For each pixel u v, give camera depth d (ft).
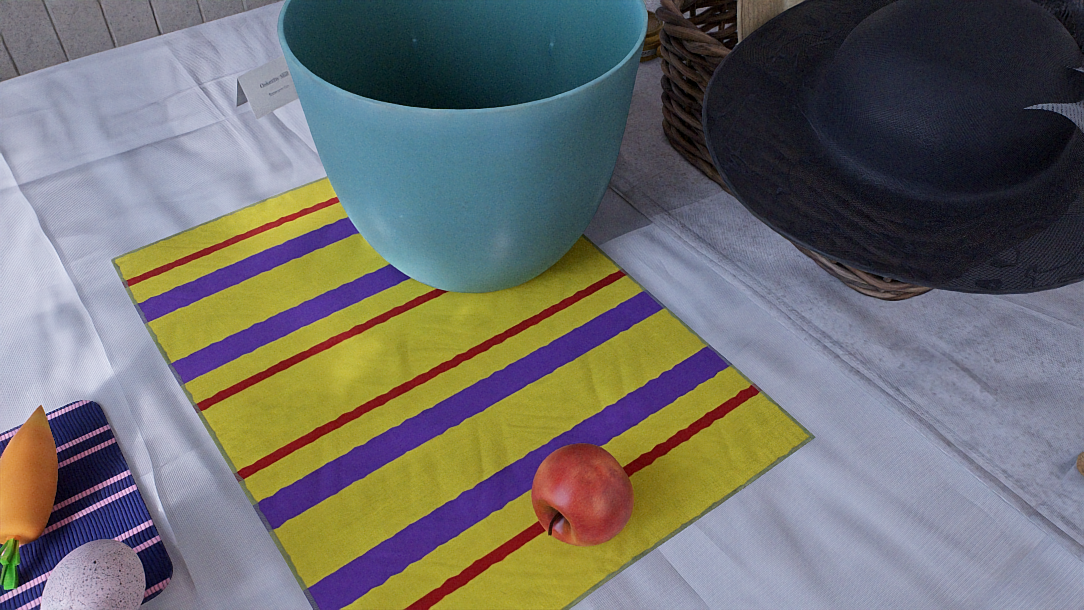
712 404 2.351
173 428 2.268
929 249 2.067
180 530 2.059
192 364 2.421
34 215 2.869
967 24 2.083
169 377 2.390
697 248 2.792
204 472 2.174
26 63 5.521
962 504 2.143
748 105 2.364
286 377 2.393
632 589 1.972
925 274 2.029
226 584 1.964
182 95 3.400
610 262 2.747
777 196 2.186
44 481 2.017
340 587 1.961
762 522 2.100
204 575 1.979
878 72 2.100
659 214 2.914
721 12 3.145
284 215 2.887
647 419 2.312
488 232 2.255
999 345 2.526
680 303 2.625
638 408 2.337
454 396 2.356
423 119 1.951
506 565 2.006
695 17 3.070
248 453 2.213
